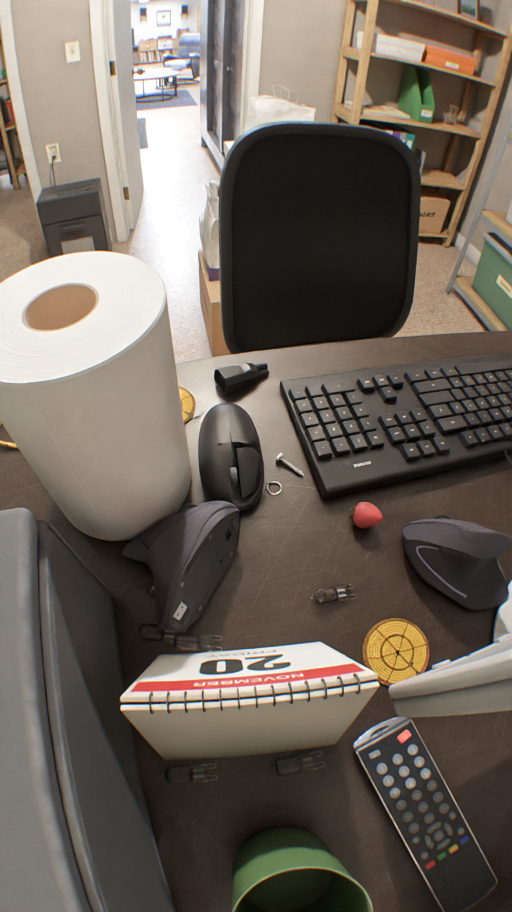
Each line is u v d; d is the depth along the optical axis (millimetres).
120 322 222
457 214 2389
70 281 245
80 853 125
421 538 338
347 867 222
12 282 245
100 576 345
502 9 1326
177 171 3135
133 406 243
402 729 274
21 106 1520
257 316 902
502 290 1873
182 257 2293
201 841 232
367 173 749
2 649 155
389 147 710
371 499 402
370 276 898
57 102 1583
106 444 250
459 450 418
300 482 408
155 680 219
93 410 224
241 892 155
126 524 337
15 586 171
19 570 176
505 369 496
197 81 6337
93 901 111
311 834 232
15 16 1094
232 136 2531
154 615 330
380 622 333
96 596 282
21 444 250
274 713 201
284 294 887
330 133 674
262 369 477
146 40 8358
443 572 344
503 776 258
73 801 139
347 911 165
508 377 488
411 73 1708
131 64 1974
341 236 839
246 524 381
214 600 341
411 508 398
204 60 2677
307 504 395
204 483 381
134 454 274
